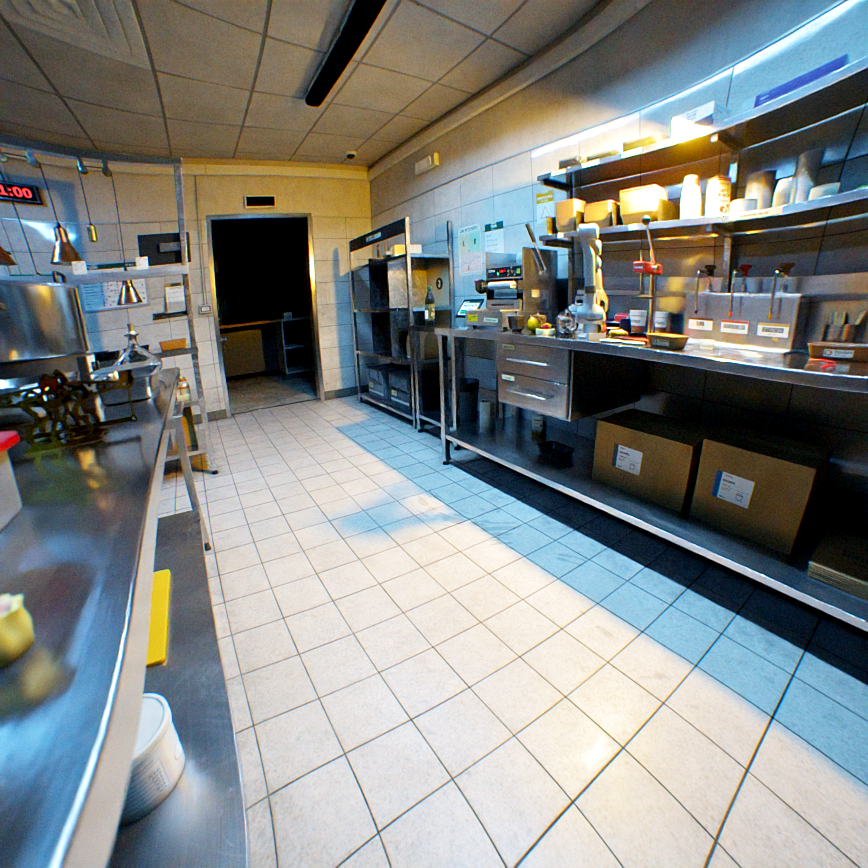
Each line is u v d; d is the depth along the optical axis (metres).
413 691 1.069
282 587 1.538
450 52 2.096
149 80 2.129
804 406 1.407
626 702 0.967
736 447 1.293
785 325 1.257
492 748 0.882
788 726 0.864
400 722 0.967
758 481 1.235
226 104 2.469
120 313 3.300
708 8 1.408
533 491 2.288
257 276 9.009
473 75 2.358
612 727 0.902
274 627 1.318
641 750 0.837
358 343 4.751
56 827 0.130
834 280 1.239
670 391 1.951
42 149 1.900
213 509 2.173
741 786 0.759
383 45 2.003
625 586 1.445
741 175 1.422
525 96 2.260
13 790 0.141
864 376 0.826
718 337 1.487
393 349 3.664
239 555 1.746
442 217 3.315
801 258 1.321
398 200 3.871
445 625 1.334
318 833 0.713
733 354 1.228
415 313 3.697
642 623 1.246
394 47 2.027
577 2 1.730
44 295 1.001
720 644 1.107
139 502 0.390
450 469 2.645
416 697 1.048
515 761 0.844
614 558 1.625
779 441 1.320
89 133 2.646
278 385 5.749
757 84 1.325
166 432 0.711
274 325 6.305
